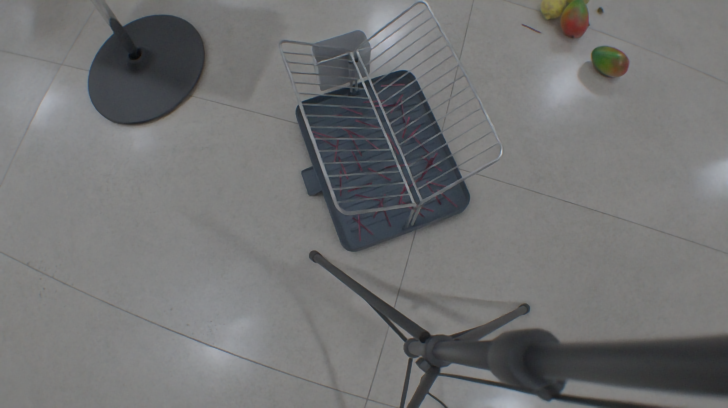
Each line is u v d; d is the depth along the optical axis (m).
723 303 1.060
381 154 1.161
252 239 1.118
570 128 1.213
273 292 1.080
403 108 1.199
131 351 1.030
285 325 1.056
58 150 1.192
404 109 1.198
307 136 1.178
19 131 1.212
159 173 1.170
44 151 1.191
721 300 1.063
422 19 1.318
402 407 0.796
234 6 1.335
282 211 1.140
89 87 1.229
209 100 1.235
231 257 1.104
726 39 1.334
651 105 1.241
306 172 1.150
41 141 1.201
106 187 1.158
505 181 1.165
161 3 1.346
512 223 1.132
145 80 1.212
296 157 1.183
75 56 1.290
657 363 0.129
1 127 1.218
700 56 1.305
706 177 1.172
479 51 1.285
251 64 1.269
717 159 1.191
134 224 1.127
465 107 1.229
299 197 1.151
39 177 1.167
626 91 1.254
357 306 1.071
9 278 1.077
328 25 1.309
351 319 1.062
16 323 1.041
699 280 1.081
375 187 1.132
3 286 1.070
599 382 0.173
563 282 1.086
